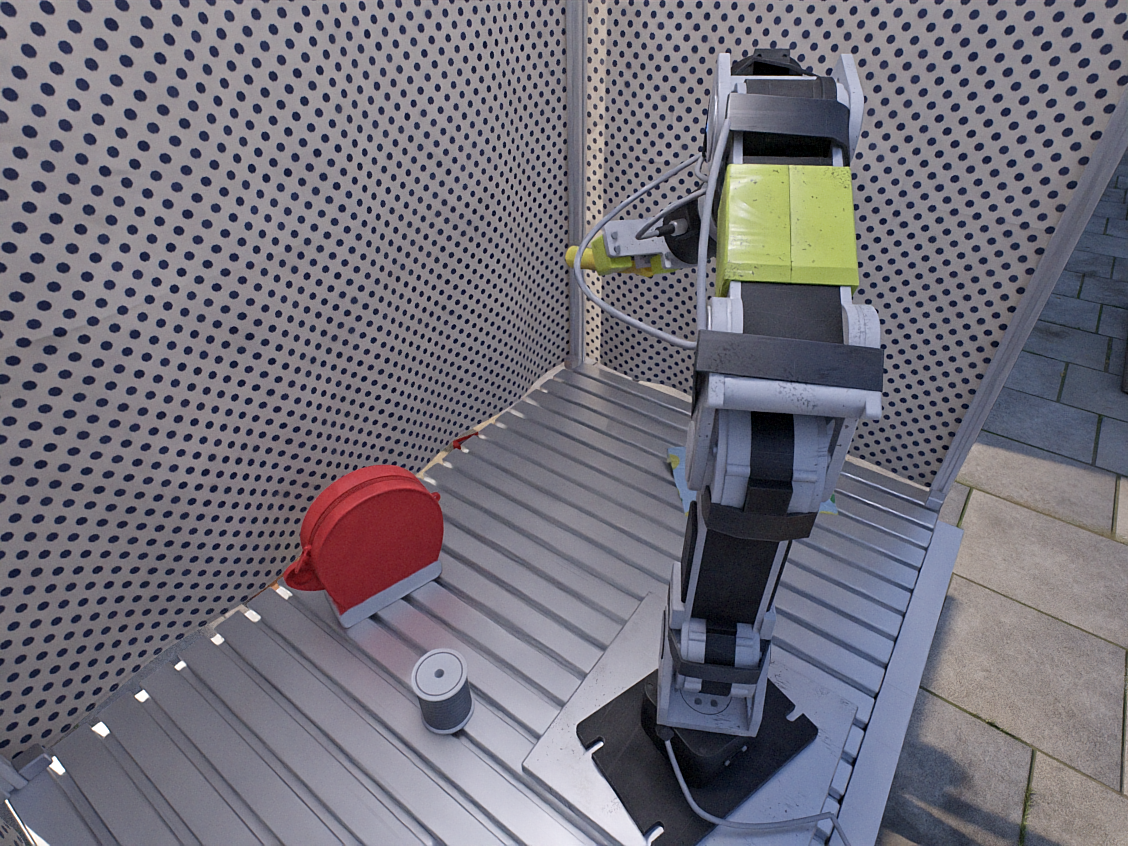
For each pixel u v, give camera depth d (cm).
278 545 70.6
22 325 44.8
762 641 46.5
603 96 82.9
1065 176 59.3
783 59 42.7
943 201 66.4
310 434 68.3
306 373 65.3
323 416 69.2
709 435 32.9
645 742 54.5
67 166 43.6
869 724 58.4
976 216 65.4
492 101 72.9
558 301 100.5
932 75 61.5
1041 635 155.6
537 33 76.2
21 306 44.3
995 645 153.4
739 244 32.2
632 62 77.9
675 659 45.9
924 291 71.9
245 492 64.4
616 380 104.0
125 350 50.4
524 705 59.6
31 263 43.7
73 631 55.9
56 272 45.0
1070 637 155.2
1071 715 139.8
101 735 59.0
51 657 54.9
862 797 53.5
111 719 58.9
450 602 68.9
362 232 64.7
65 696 57.0
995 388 70.0
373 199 64.9
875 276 73.9
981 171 63.3
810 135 34.0
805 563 73.1
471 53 68.1
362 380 72.5
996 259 65.9
